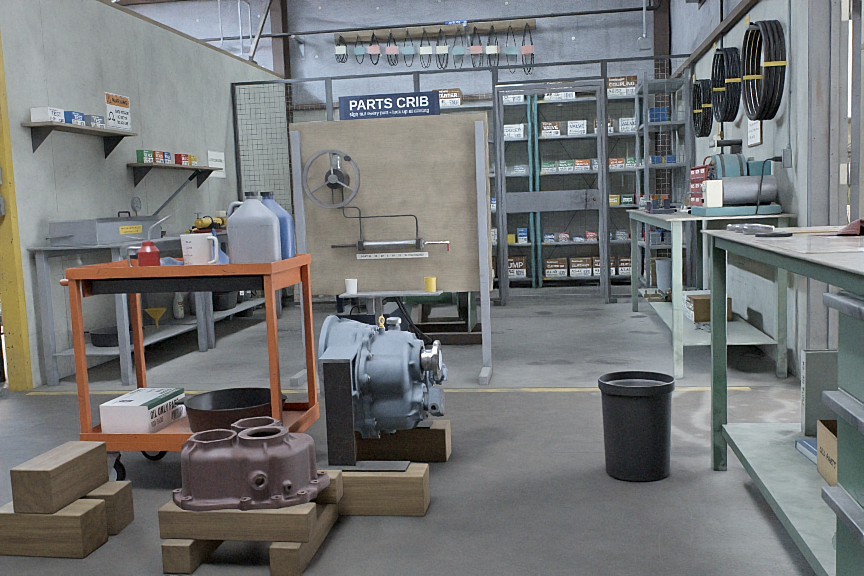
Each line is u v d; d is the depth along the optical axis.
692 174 6.336
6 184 5.025
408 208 5.084
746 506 2.819
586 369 5.127
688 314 5.670
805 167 4.412
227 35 10.447
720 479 3.091
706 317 5.502
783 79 4.664
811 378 2.955
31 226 5.236
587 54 9.861
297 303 8.638
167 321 6.594
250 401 3.517
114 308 6.182
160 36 7.005
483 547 2.574
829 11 4.186
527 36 9.926
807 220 4.396
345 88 10.308
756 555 2.441
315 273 5.213
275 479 2.493
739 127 5.995
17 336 5.124
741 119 5.923
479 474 3.256
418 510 2.844
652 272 8.427
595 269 9.736
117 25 6.322
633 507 2.851
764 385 4.528
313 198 4.952
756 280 5.586
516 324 7.051
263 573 2.454
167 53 7.124
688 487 3.022
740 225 2.987
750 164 4.803
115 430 3.265
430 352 3.141
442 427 3.425
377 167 5.085
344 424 2.934
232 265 3.026
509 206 8.175
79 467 2.743
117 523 2.799
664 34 9.471
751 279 5.733
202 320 6.280
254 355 6.077
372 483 2.855
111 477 3.234
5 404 4.810
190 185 7.506
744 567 2.367
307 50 10.330
